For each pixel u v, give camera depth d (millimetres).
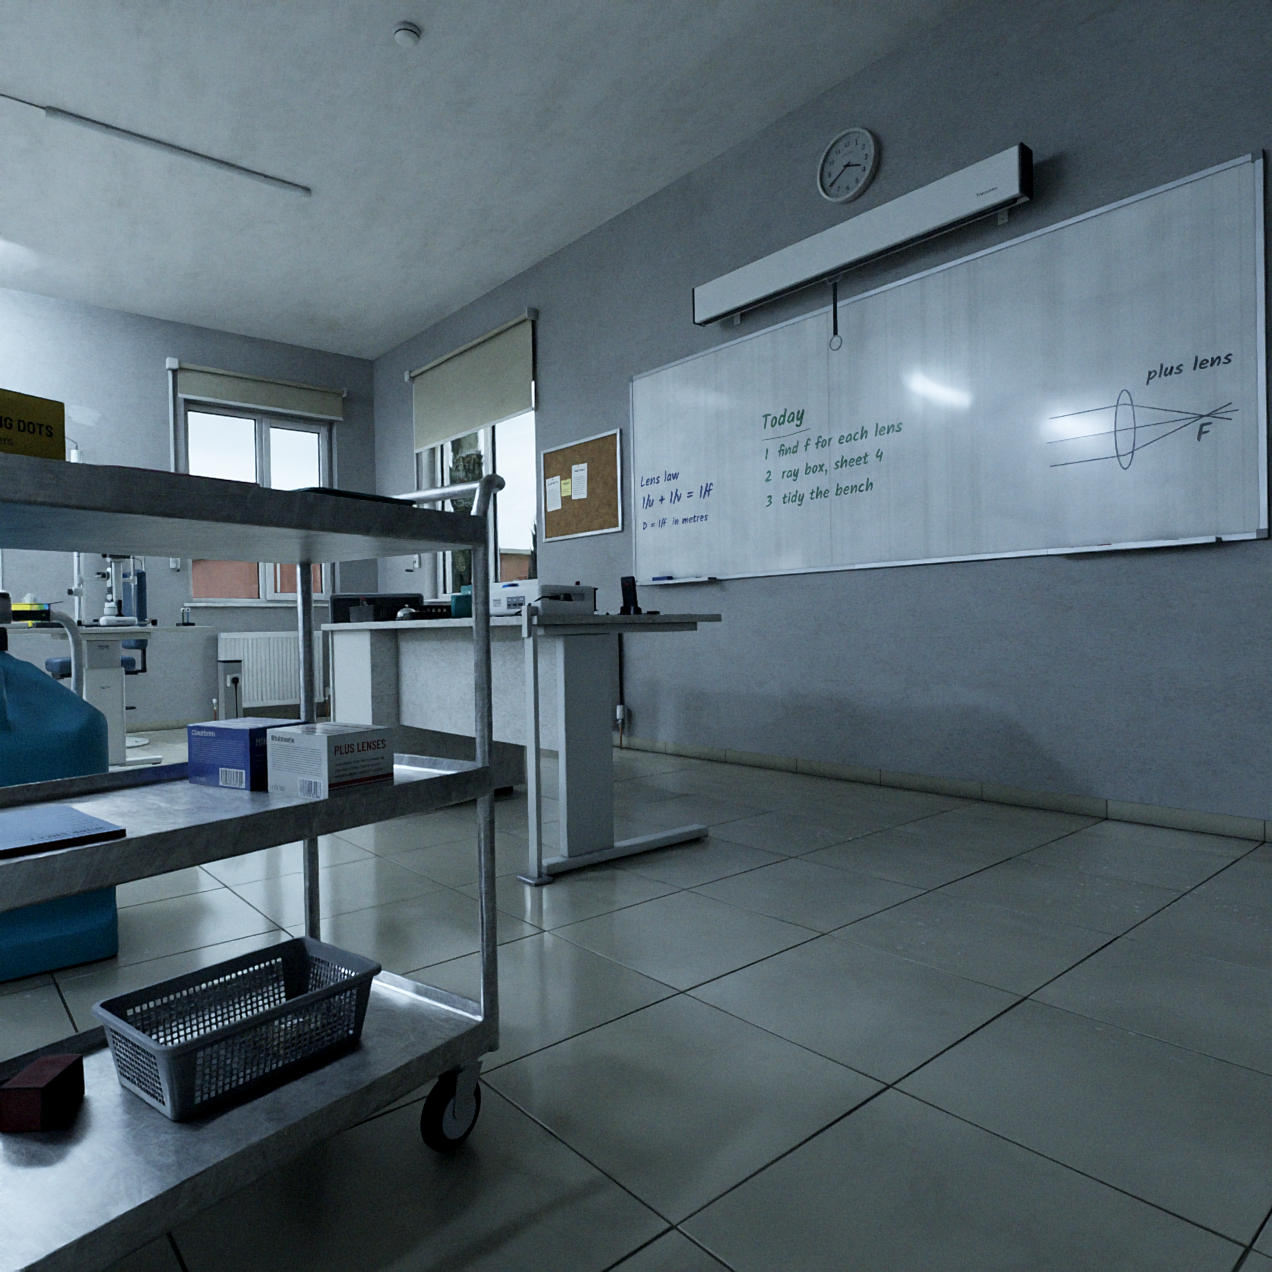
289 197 4719
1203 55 2756
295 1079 1073
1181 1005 1560
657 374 4736
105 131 4019
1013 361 3228
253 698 6814
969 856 2571
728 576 4354
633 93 3858
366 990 1168
